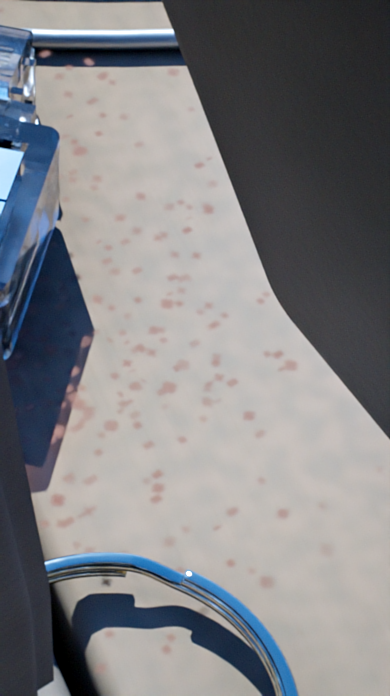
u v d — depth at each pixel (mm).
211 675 142
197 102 184
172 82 185
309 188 79
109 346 162
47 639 72
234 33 78
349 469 155
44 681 77
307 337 89
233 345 163
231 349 163
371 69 70
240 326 165
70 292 166
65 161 177
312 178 79
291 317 89
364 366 84
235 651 143
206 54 81
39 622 69
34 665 72
